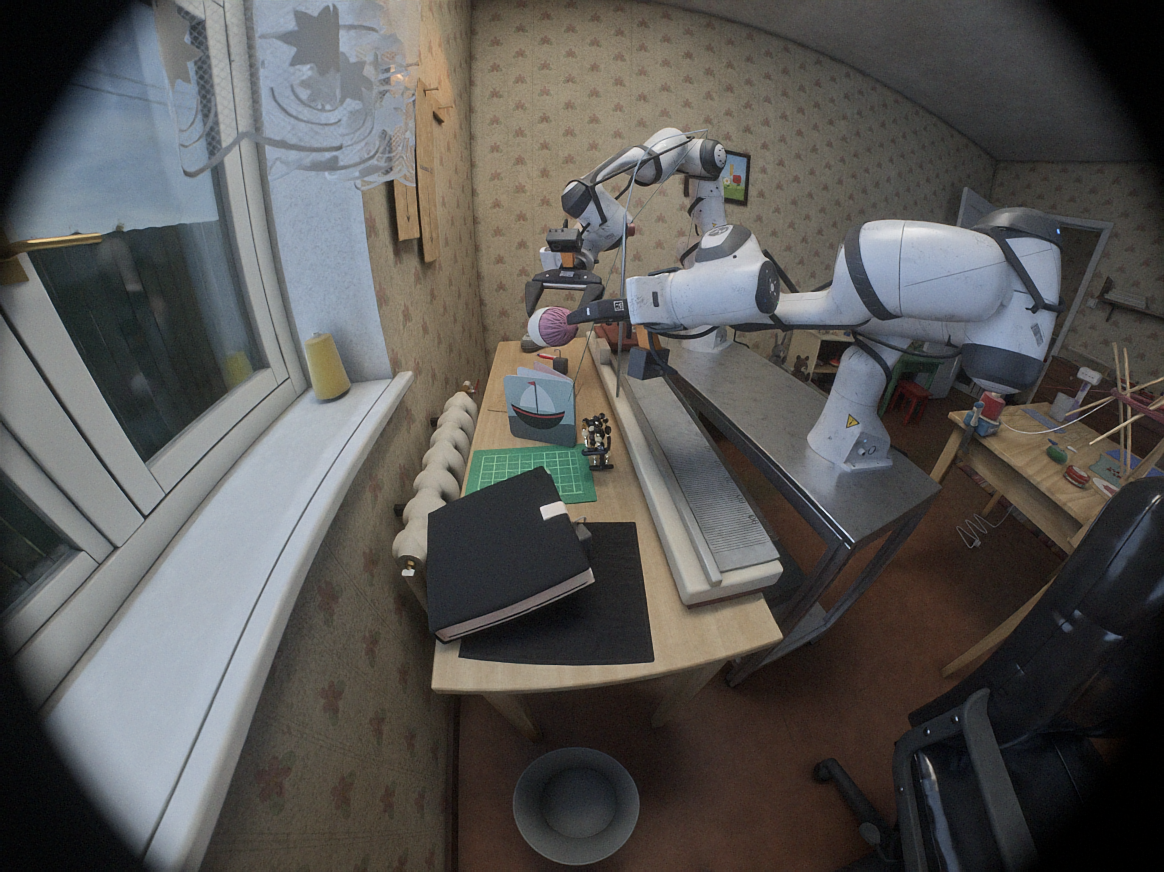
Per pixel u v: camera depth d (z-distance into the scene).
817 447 0.690
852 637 0.959
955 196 1.756
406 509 0.661
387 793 0.366
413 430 0.877
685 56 1.292
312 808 0.214
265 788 0.173
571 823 0.559
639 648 0.392
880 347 0.554
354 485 0.550
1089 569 0.168
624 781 0.534
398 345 0.787
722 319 0.433
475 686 0.340
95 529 0.187
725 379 0.995
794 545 1.362
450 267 1.272
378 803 0.332
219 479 0.416
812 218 1.880
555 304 2.037
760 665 0.825
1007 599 0.886
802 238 1.955
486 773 0.663
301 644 0.322
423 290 0.965
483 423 0.832
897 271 0.256
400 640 0.615
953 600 0.971
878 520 0.512
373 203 0.586
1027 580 0.926
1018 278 0.189
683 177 1.706
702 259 0.443
